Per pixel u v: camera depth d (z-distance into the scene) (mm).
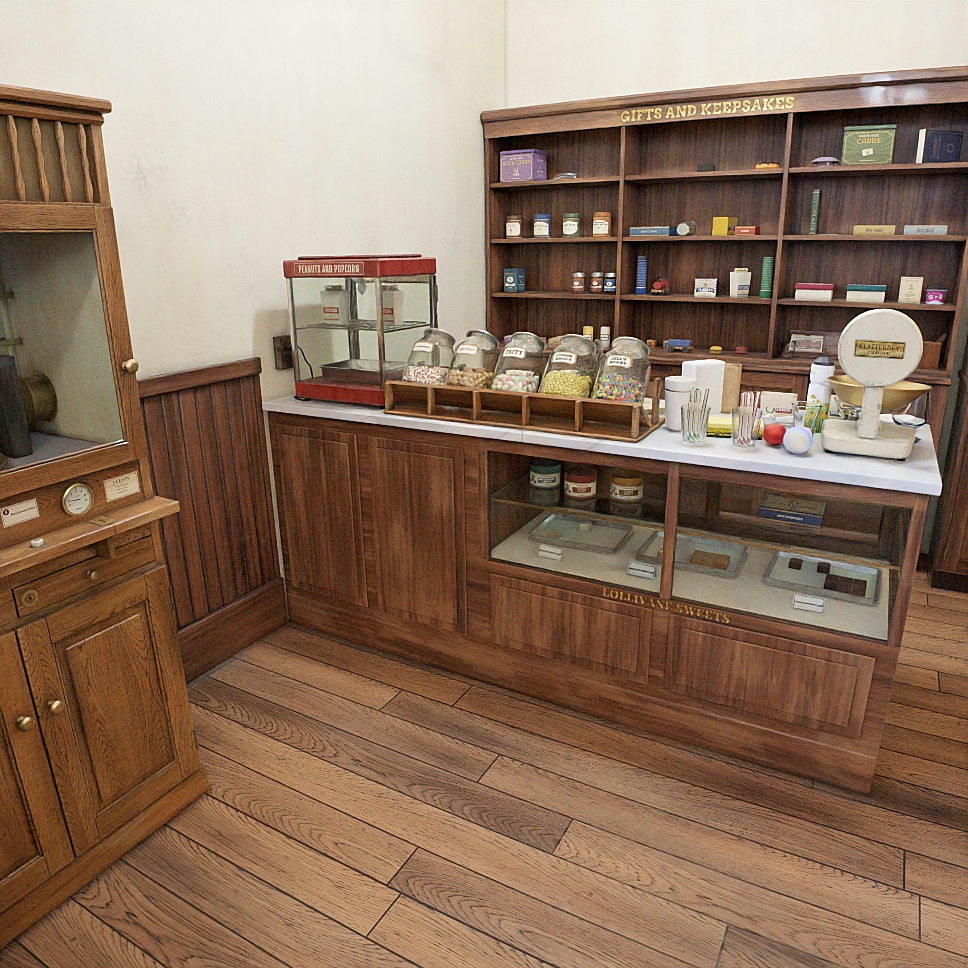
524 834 1779
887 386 1878
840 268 3214
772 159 3228
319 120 2629
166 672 1745
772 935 1483
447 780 1972
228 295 2383
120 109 1949
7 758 1420
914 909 1525
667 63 3359
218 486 2455
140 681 1683
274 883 1638
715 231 3324
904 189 3005
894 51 2905
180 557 2353
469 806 1876
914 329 1629
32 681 1442
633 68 3440
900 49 2893
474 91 3519
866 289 3023
